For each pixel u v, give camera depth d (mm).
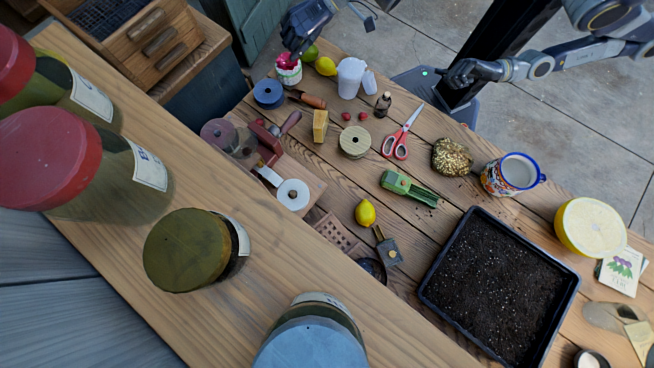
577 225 624
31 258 224
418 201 707
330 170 742
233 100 908
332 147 763
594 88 1695
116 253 269
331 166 754
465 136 766
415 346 241
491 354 556
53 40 349
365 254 676
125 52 556
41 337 174
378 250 652
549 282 615
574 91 1691
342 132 736
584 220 627
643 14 589
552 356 605
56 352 172
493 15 948
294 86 824
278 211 279
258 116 795
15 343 160
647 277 651
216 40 705
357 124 783
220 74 782
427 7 1907
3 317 168
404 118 786
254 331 247
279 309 252
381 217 702
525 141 1596
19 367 151
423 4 1916
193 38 666
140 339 233
